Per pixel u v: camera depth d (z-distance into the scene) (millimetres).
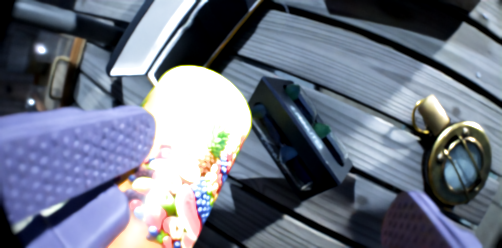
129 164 85
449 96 175
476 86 164
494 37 151
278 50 244
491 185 148
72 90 430
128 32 214
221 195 266
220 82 153
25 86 809
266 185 245
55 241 52
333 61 222
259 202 248
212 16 263
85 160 59
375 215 201
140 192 94
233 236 259
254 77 254
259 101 202
